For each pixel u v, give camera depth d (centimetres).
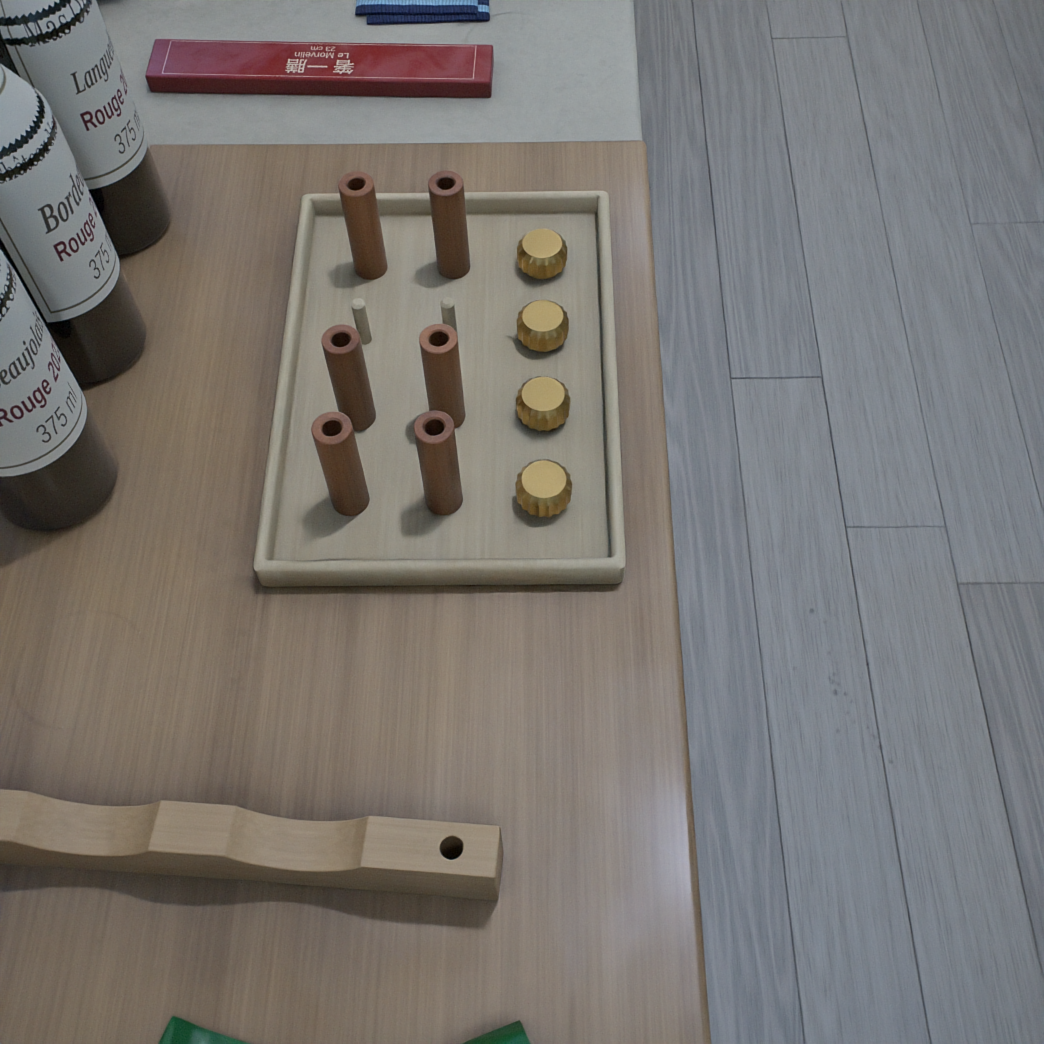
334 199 68.4
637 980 48.4
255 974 48.8
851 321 168.0
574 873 50.6
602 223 67.0
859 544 149.9
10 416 51.8
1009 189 180.2
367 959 49.0
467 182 71.3
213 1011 48.1
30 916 50.1
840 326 167.6
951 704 139.0
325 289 66.6
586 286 66.4
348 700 54.7
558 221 68.9
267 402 63.3
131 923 49.9
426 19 81.6
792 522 151.8
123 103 62.3
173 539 59.2
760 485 154.7
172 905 50.2
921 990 123.6
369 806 52.2
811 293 170.8
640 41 199.1
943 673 140.9
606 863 50.7
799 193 180.7
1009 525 150.9
